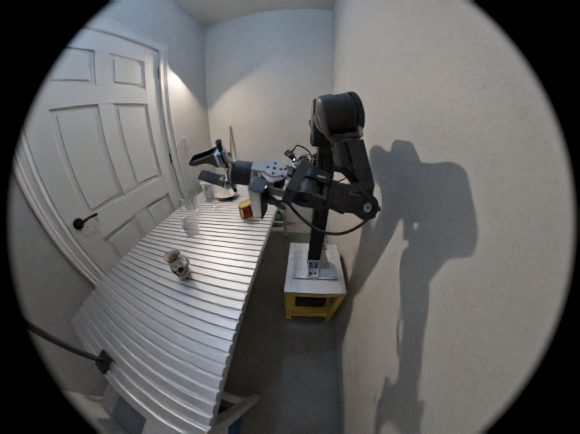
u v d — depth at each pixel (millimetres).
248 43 754
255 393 461
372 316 416
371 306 441
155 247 528
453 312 129
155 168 760
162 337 235
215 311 332
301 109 1196
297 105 1174
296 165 627
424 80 153
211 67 890
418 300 228
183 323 281
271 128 1333
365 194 257
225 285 412
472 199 123
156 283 380
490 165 81
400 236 338
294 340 767
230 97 1125
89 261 294
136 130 512
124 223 553
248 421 311
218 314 327
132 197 597
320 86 1033
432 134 190
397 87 253
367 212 278
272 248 1544
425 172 235
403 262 312
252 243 591
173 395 122
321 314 814
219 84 1024
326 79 981
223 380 191
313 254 683
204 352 230
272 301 1024
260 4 410
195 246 558
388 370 231
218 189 1185
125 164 503
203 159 234
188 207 900
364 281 540
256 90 1088
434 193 213
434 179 210
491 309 64
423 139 221
